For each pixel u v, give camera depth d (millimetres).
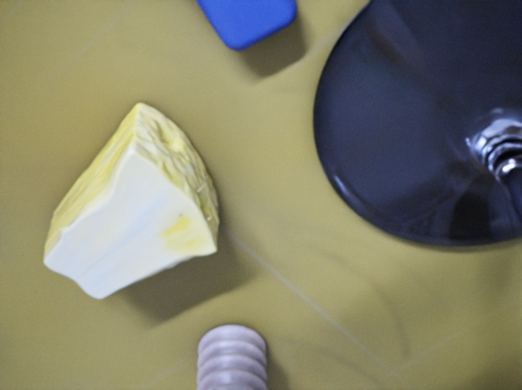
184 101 189
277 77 186
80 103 188
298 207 209
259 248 217
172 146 188
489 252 220
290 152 198
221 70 184
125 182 176
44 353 239
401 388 253
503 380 252
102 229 184
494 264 222
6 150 196
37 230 211
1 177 200
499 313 234
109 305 228
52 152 196
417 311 233
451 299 230
